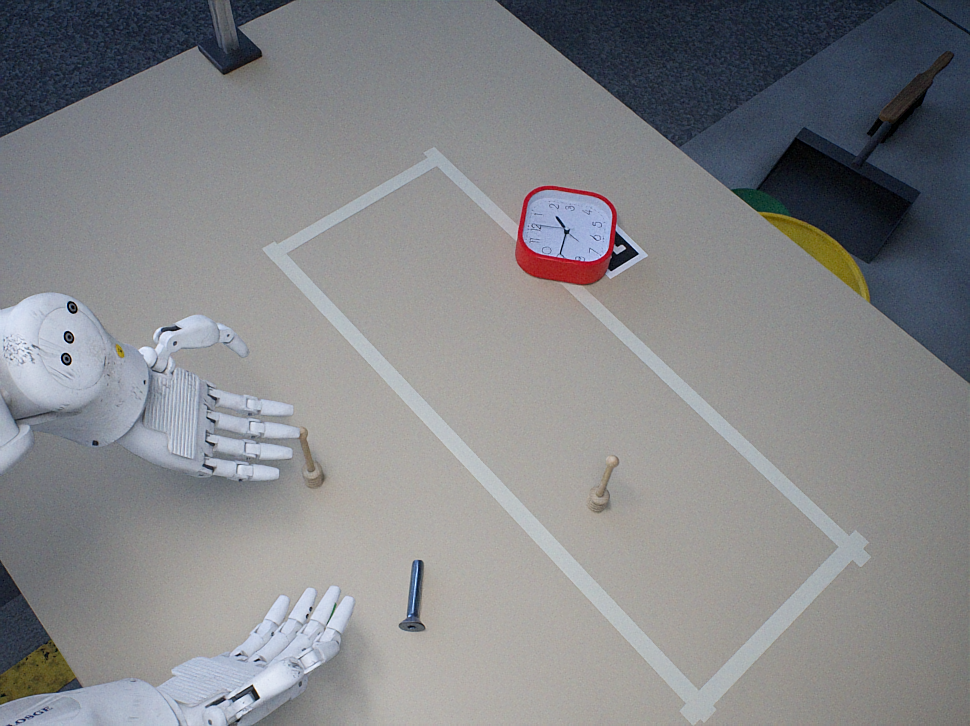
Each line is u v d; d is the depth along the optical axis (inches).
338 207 43.88
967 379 75.39
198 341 28.98
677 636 34.65
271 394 38.59
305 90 47.61
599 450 38.35
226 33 46.95
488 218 44.18
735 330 41.90
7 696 58.11
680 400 39.84
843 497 38.05
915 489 38.47
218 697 25.18
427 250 42.96
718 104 89.56
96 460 36.57
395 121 46.95
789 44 94.74
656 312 42.09
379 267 42.28
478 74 49.10
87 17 89.51
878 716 33.69
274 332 40.13
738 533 36.92
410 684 33.10
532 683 33.42
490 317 41.32
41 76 85.15
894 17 98.12
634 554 36.17
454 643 33.94
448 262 42.70
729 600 35.50
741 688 33.85
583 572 35.64
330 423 38.11
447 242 43.28
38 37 87.67
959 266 81.38
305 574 34.85
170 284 41.01
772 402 40.11
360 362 39.67
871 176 82.63
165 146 45.04
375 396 38.89
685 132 87.34
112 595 33.95
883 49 95.38
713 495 37.68
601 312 41.87
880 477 38.64
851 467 38.78
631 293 42.54
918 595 36.14
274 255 42.19
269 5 92.20
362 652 33.55
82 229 42.18
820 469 38.63
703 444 38.84
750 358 41.19
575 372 40.18
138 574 34.41
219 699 25.24
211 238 42.44
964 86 93.38
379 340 40.30
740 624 35.05
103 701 22.52
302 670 25.13
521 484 37.33
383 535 35.84
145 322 39.93
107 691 23.04
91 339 24.05
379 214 43.84
